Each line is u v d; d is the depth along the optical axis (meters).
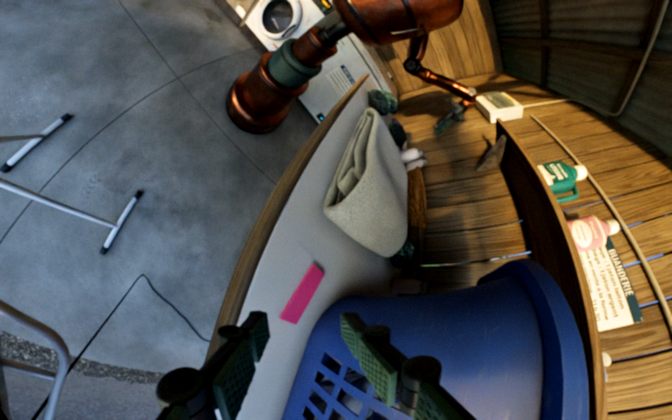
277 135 1.148
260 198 0.962
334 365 0.144
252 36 0.802
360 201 0.206
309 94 1.284
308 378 0.084
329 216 0.207
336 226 0.240
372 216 0.231
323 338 0.128
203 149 0.638
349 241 0.261
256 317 0.061
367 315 0.143
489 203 0.434
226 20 0.581
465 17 0.600
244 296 0.101
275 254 0.146
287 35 0.802
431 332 0.082
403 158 0.568
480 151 0.589
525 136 0.427
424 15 0.269
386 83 1.051
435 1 0.204
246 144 0.910
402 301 0.152
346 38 0.804
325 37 0.487
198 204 0.586
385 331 0.057
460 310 0.087
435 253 0.465
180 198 0.493
